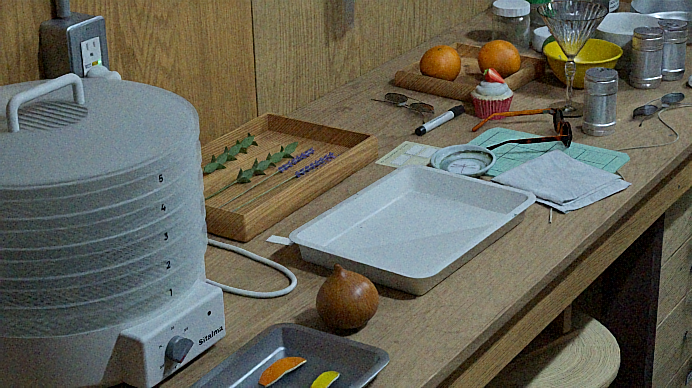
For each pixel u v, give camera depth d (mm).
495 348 1669
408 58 2501
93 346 1434
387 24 2463
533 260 1741
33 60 1741
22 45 1720
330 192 1952
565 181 1950
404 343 1557
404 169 1935
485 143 2102
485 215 1865
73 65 1729
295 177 1985
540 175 1972
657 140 2105
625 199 1906
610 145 2091
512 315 1642
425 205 1900
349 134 2068
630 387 2355
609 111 2111
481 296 1656
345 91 2344
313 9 2253
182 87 2006
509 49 2318
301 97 2277
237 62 2107
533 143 2098
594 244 1884
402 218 1863
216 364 1524
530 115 2217
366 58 2426
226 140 2064
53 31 1726
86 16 1760
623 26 2481
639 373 2334
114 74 1743
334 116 2234
